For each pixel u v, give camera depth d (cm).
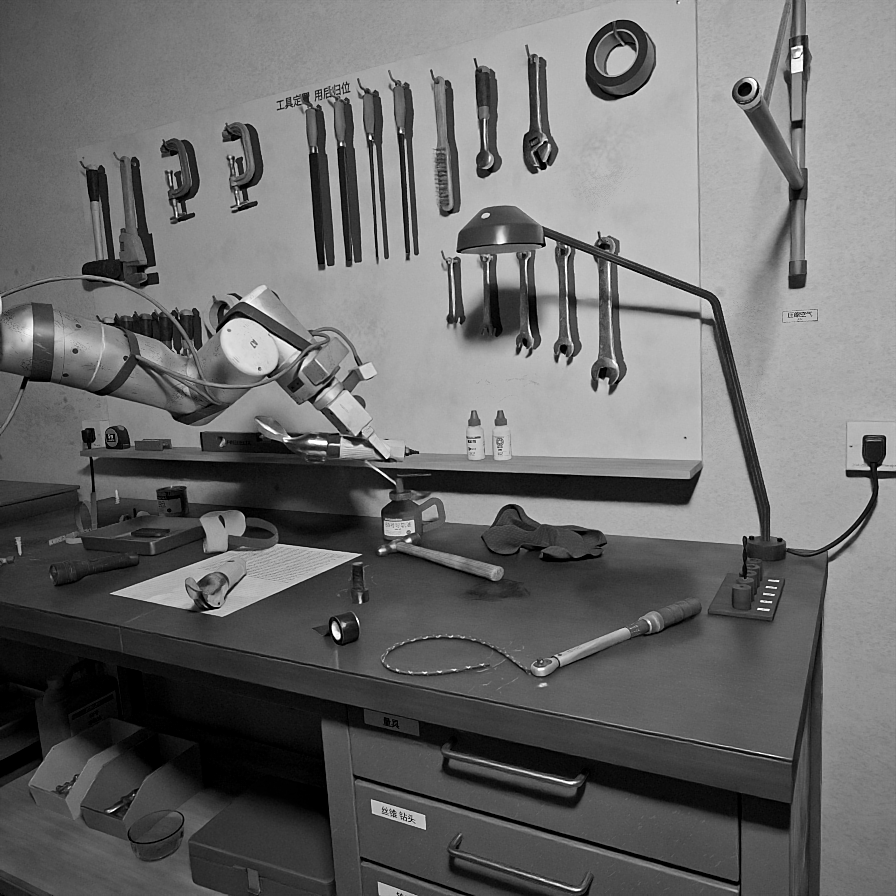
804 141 125.9
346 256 172.8
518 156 153.6
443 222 164.0
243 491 208.0
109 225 214.6
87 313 228.1
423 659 102.1
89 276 106.6
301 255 183.7
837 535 137.6
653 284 144.6
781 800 75.0
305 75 177.6
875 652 137.5
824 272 132.2
